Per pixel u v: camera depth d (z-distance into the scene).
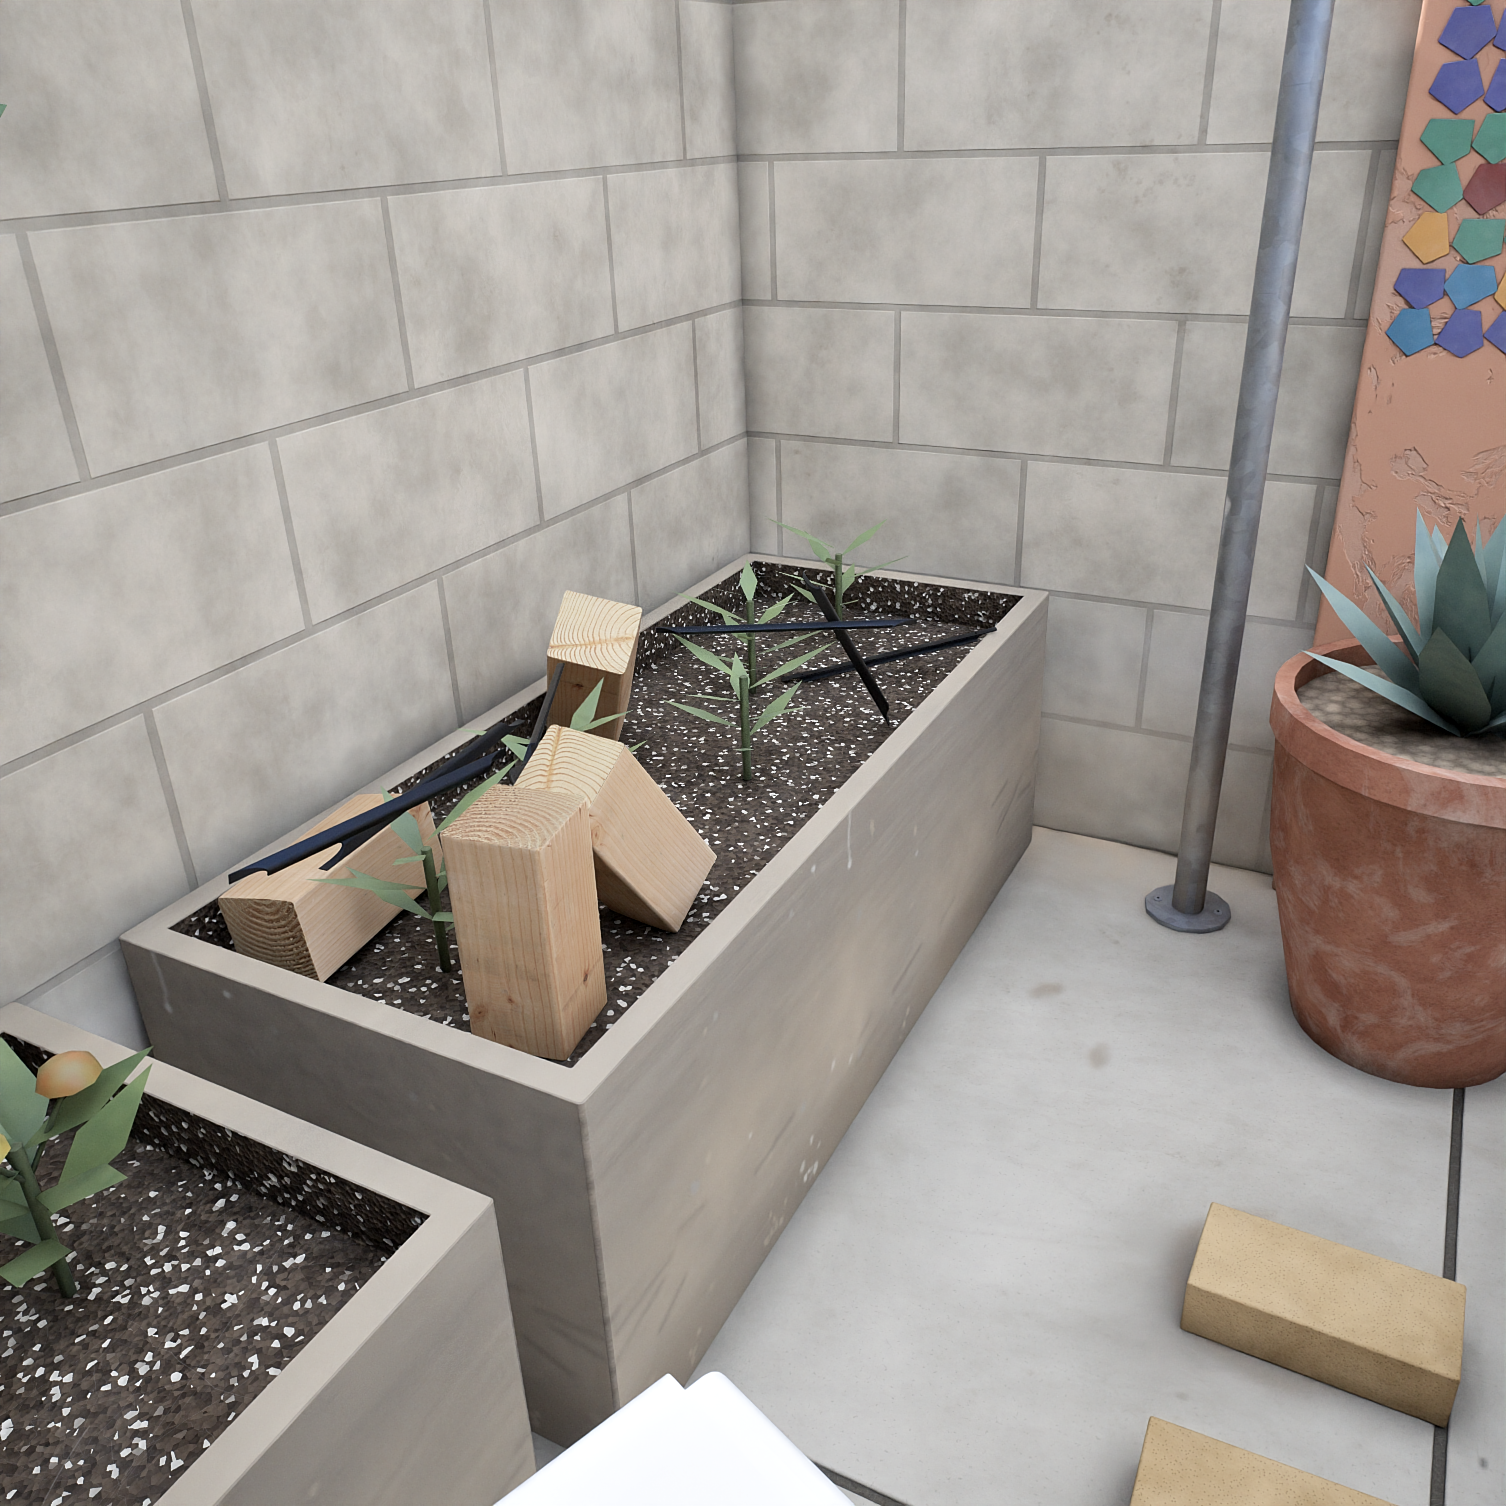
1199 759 1.746
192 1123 0.944
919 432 1.921
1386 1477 1.095
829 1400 1.178
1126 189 1.657
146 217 1.068
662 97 1.688
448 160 1.364
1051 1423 1.151
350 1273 0.875
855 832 1.333
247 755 1.267
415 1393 0.810
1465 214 1.463
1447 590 1.372
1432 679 1.366
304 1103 1.111
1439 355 1.531
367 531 1.357
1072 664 1.958
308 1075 1.089
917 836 1.523
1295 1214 1.356
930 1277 1.299
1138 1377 1.189
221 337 1.154
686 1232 1.136
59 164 0.996
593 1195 0.972
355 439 1.318
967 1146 1.460
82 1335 0.837
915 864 1.535
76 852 1.117
